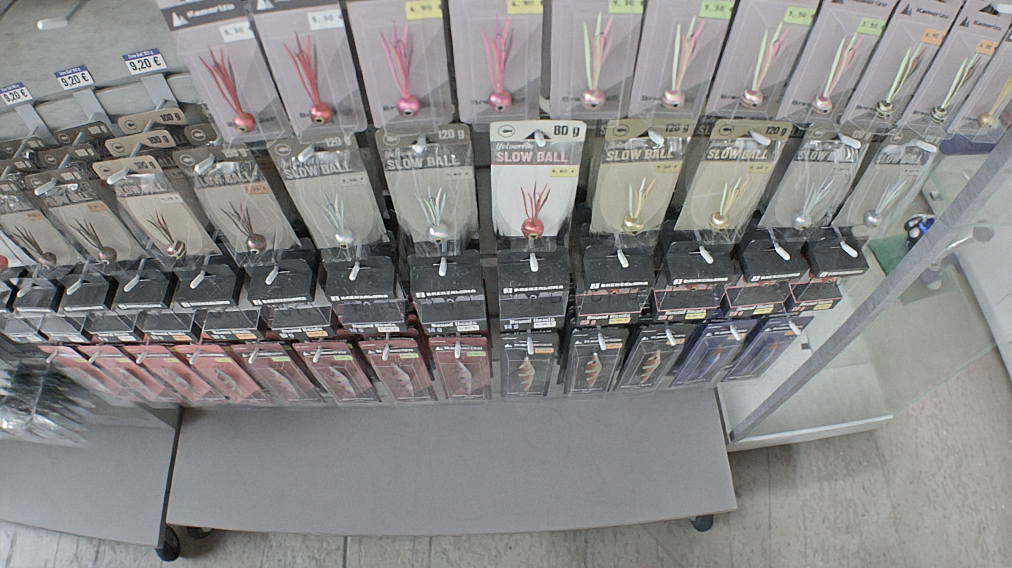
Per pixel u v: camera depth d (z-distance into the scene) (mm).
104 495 906
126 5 329
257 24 247
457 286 480
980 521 948
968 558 907
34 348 685
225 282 485
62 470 927
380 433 997
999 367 1157
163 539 885
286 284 483
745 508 1022
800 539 977
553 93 300
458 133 361
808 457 1072
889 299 555
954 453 1045
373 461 967
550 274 486
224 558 971
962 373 1156
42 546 943
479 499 930
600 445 980
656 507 914
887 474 1035
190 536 991
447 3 307
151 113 382
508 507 922
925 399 1126
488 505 924
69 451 951
